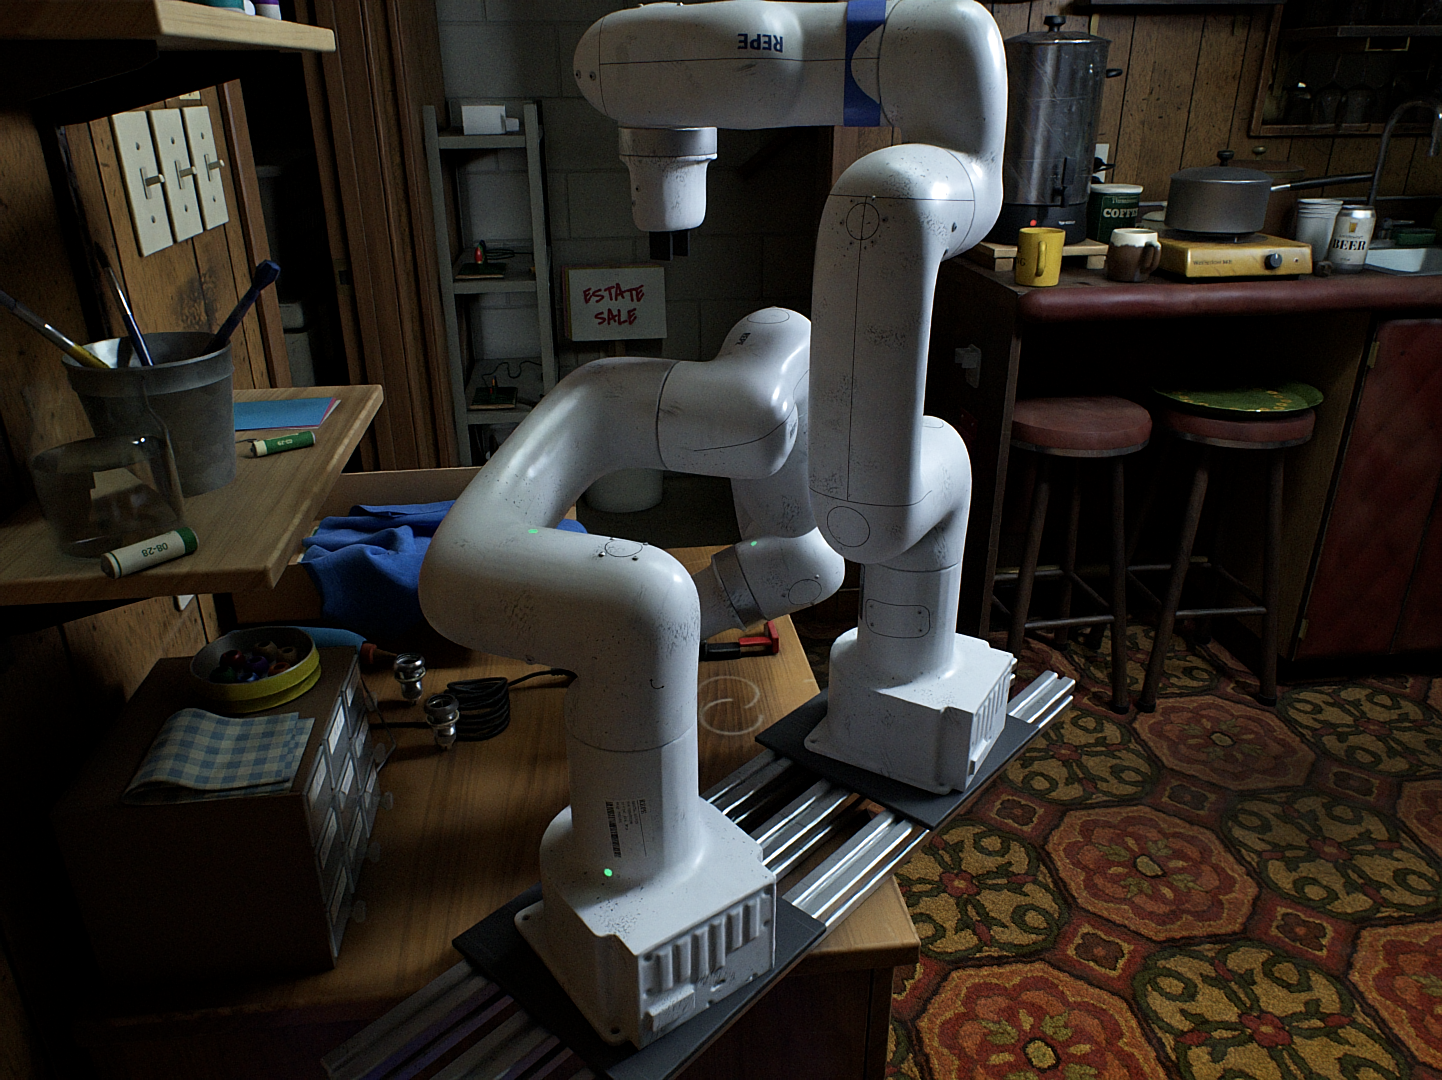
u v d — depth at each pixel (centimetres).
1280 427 202.4
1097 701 231.5
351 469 255.1
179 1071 71.8
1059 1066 146.6
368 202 201.4
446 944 73.7
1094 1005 156.1
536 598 57.4
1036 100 196.5
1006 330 193.0
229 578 57.3
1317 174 236.4
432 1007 65.6
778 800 87.6
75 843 65.3
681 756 61.0
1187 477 255.9
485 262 278.8
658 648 56.7
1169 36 220.7
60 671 72.3
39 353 71.9
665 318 332.0
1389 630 225.8
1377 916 172.1
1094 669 243.9
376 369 213.2
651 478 333.1
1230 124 229.7
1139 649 252.1
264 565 57.5
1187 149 230.7
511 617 58.1
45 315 72.9
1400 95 230.9
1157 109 226.5
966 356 206.7
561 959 65.2
